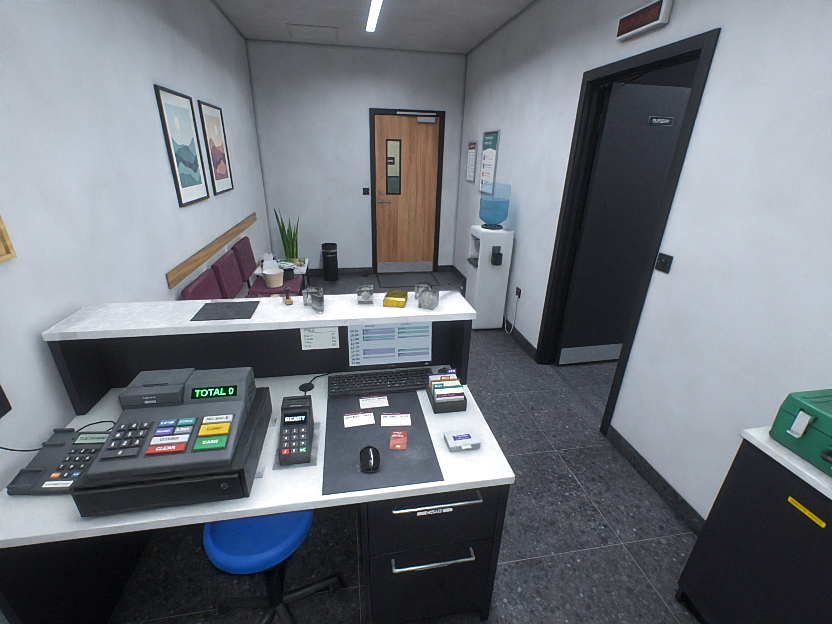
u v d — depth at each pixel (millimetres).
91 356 1389
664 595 1538
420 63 4600
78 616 1265
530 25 3108
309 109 4592
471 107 4590
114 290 1649
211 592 1512
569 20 2587
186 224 2430
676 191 1819
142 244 1893
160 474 976
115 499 955
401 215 5274
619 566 1644
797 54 1315
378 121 4770
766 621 1166
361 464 1130
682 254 1802
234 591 1518
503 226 3654
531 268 3286
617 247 2866
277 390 1508
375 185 5060
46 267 1282
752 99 1465
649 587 1566
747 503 1206
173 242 2235
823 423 1027
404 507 1131
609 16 2208
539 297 3172
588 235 2776
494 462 1179
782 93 1365
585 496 1979
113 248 1656
